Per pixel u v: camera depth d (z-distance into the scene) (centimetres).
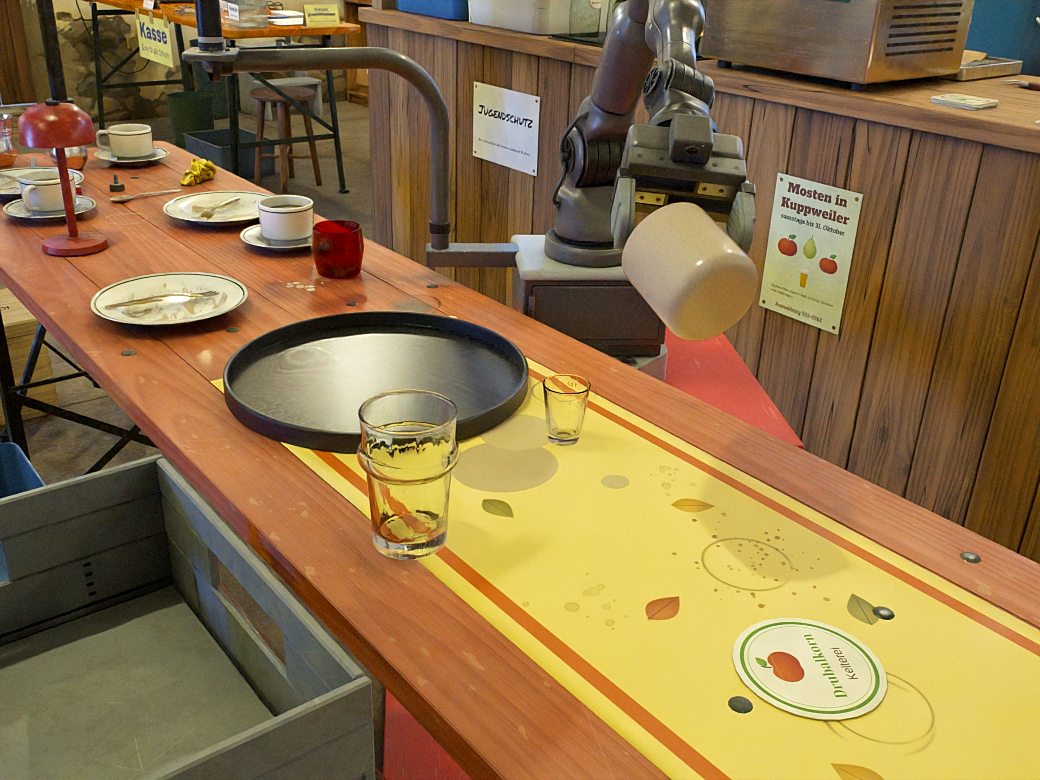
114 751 62.4
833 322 211.2
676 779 61.9
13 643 71.0
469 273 314.0
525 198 282.5
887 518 90.0
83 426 262.5
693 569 81.9
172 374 112.0
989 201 179.2
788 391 225.6
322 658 56.1
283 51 122.2
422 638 73.0
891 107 187.9
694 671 70.8
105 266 143.7
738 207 79.7
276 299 134.3
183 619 74.0
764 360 228.9
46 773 60.6
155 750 62.6
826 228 206.9
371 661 73.0
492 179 292.9
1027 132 169.7
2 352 183.8
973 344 188.2
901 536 87.4
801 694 68.8
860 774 62.8
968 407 192.1
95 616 74.0
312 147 485.8
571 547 84.1
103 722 64.5
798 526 88.3
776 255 218.6
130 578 75.3
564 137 132.3
